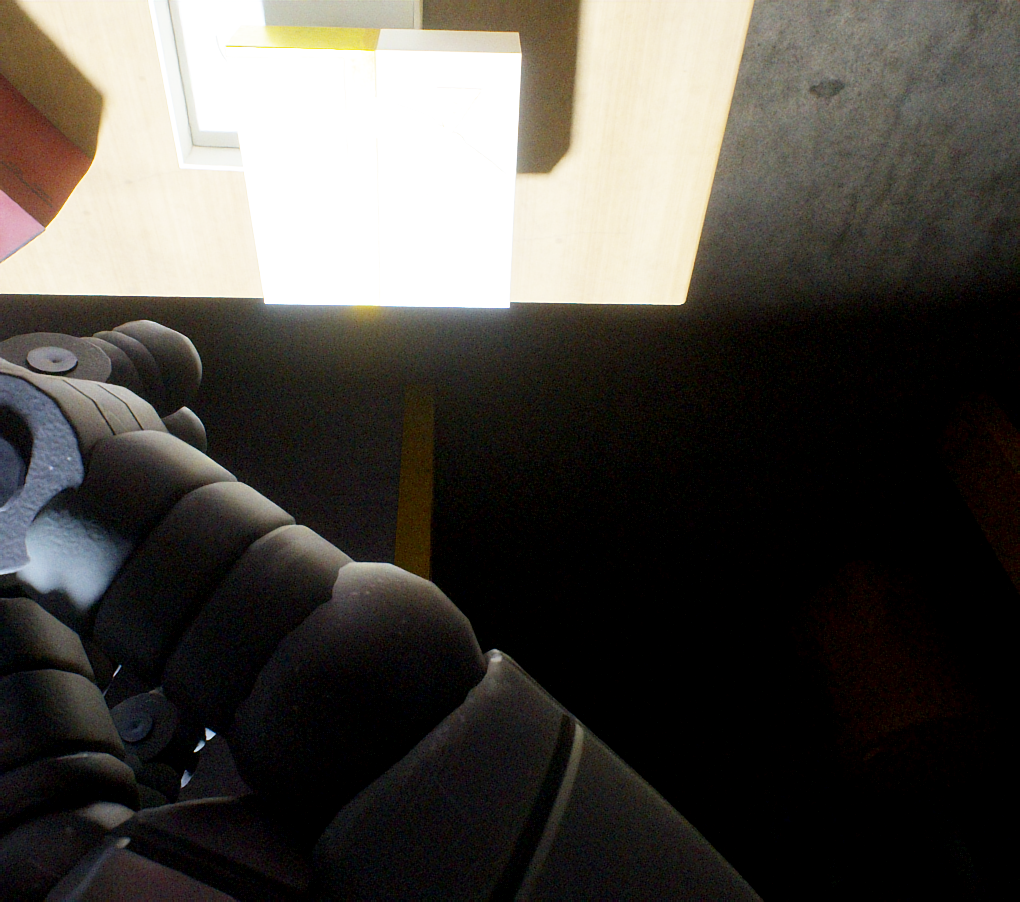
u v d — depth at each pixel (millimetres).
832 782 2646
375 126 260
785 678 2336
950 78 1238
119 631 69
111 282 362
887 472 1795
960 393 1651
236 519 71
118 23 293
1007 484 1506
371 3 271
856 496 1842
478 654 75
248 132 261
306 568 70
